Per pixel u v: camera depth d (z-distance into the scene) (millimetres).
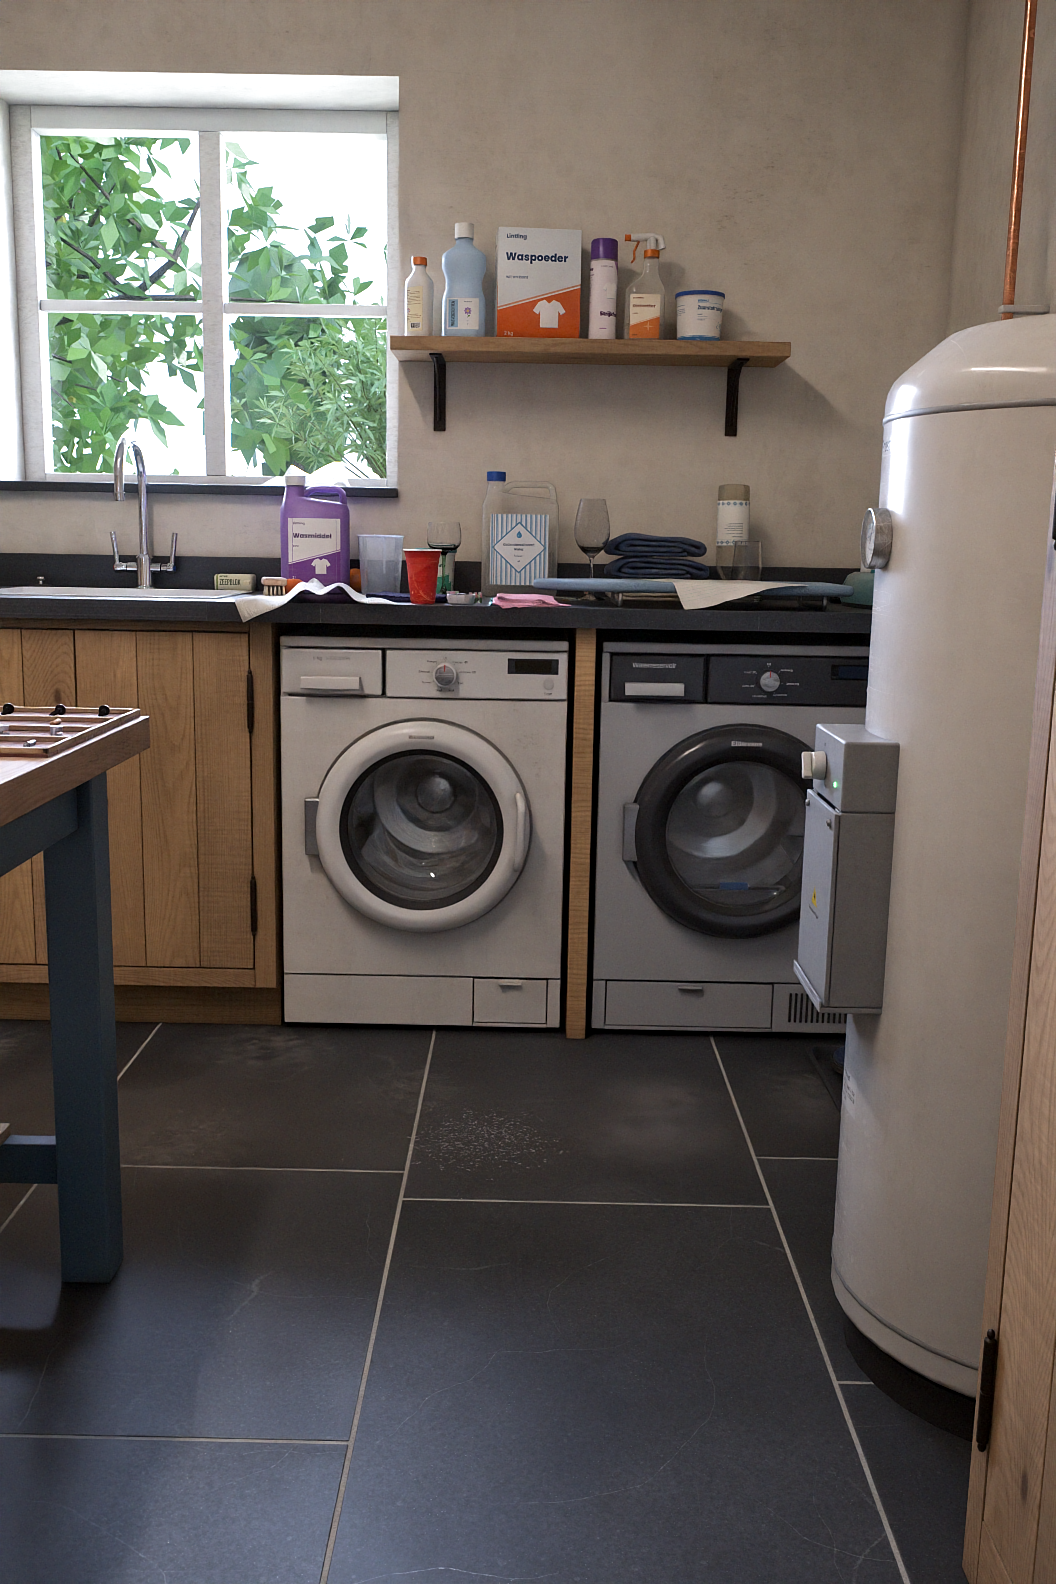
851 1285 1779
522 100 3212
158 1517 1508
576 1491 1561
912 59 3189
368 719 2886
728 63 3194
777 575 3378
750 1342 1859
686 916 2907
